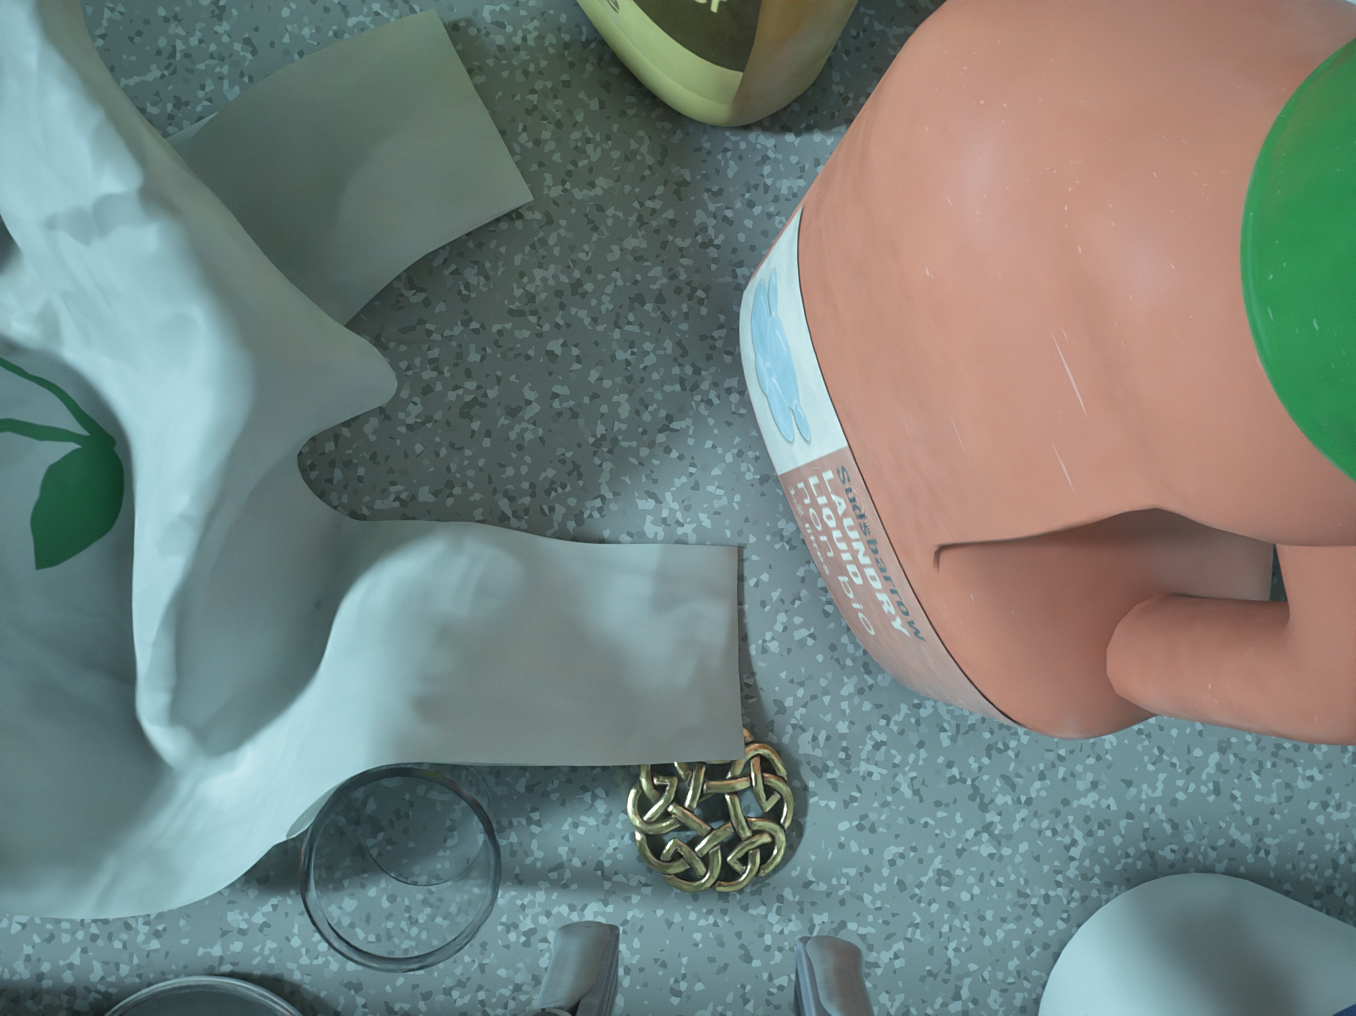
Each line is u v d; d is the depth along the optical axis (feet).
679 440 1.092
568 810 1.067
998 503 0.597
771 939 1.078
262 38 1.073
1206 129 0.462
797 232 0.821
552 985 0.711
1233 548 0.773
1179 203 0.456
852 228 0.670
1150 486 0.509
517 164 1.090
